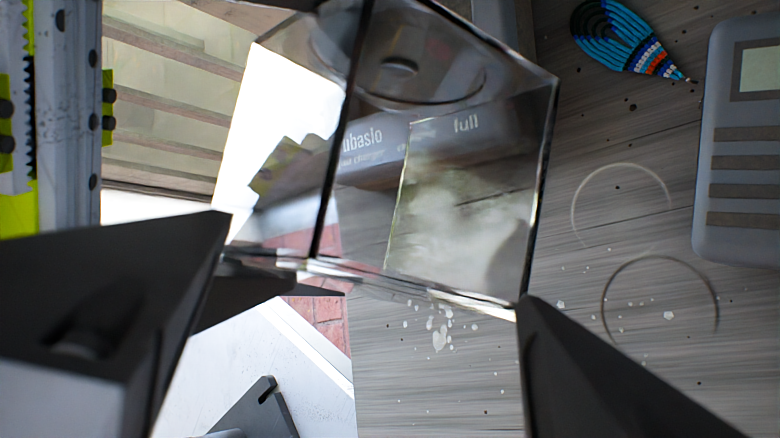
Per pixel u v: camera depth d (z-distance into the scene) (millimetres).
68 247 85
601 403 93
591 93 371
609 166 358
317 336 646
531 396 117
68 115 185
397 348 446
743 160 244
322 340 641
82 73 181
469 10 399
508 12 365
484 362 399
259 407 617
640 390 102
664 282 332
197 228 107
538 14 400
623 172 353
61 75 180
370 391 458
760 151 242
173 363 99
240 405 636
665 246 334
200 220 111
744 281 308
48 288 73
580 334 118
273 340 628
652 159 343
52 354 62
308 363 592
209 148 1371
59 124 183
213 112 1170
